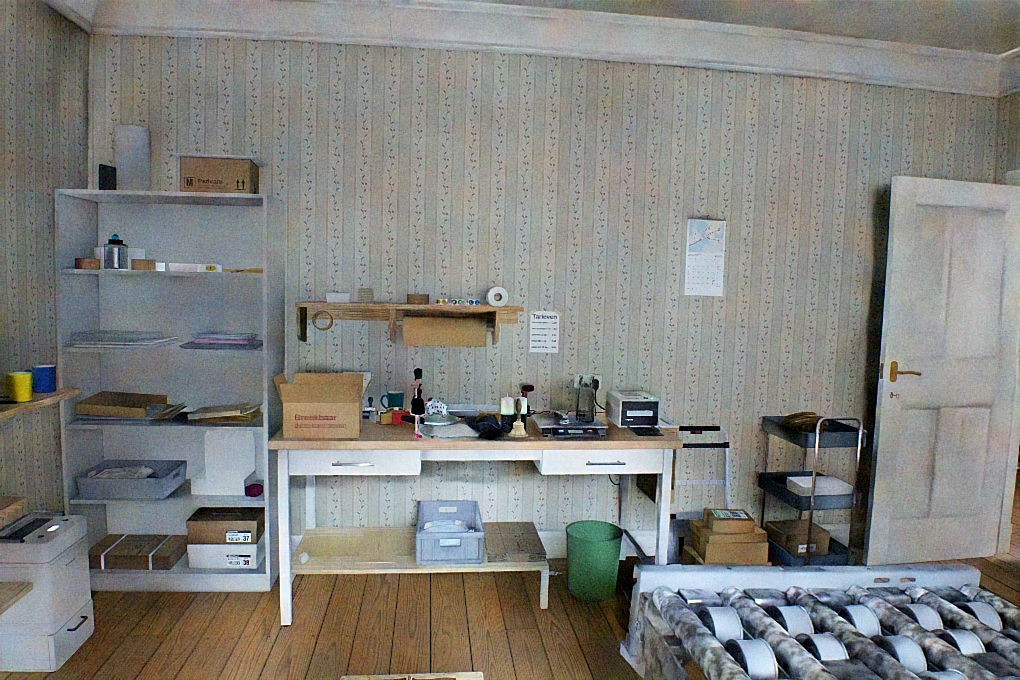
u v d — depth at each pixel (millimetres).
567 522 3512
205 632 2636
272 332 2990
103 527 3174
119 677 2295
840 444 3140
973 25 3030
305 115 3176
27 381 2198
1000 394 3473
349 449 2647
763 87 3425
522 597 3053
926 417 3418
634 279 3436
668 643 1426
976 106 3577
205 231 3144
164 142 3111
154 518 3235
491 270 3347
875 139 3523
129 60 3058
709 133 3413
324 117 3188
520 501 3471
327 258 3249
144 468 3093
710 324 3505
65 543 2360
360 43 3164
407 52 3205
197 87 3106
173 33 3054
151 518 3233
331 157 3208
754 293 3519
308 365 3284
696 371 3520
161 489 2921
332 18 3096
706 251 3464
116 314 3129
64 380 2817
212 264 2899
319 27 3112
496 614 2886
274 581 3111
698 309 3490
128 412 2895
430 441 2683
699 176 3428
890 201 3564
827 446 3130
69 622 2377
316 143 3194
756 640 1234
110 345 2861
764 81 3423
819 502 3151
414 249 3294
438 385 3368
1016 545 3739
